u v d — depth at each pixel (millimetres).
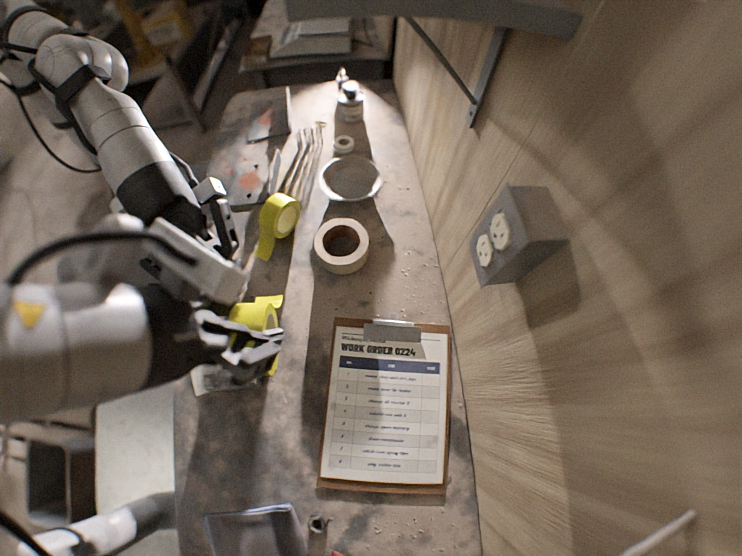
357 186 647
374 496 426
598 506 166
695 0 67
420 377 501
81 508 689
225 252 284
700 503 88
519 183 276
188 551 370
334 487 429
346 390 491
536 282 266
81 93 190
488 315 384
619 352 164
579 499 190
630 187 144
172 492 530
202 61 1854
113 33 1309
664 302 128
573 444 208
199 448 446
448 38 377
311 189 660
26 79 267
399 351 518
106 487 516
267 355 226
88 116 202
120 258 141
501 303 344
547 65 193
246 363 198
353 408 479
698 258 105
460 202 447
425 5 144
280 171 683
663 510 110
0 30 187
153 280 735
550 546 217
